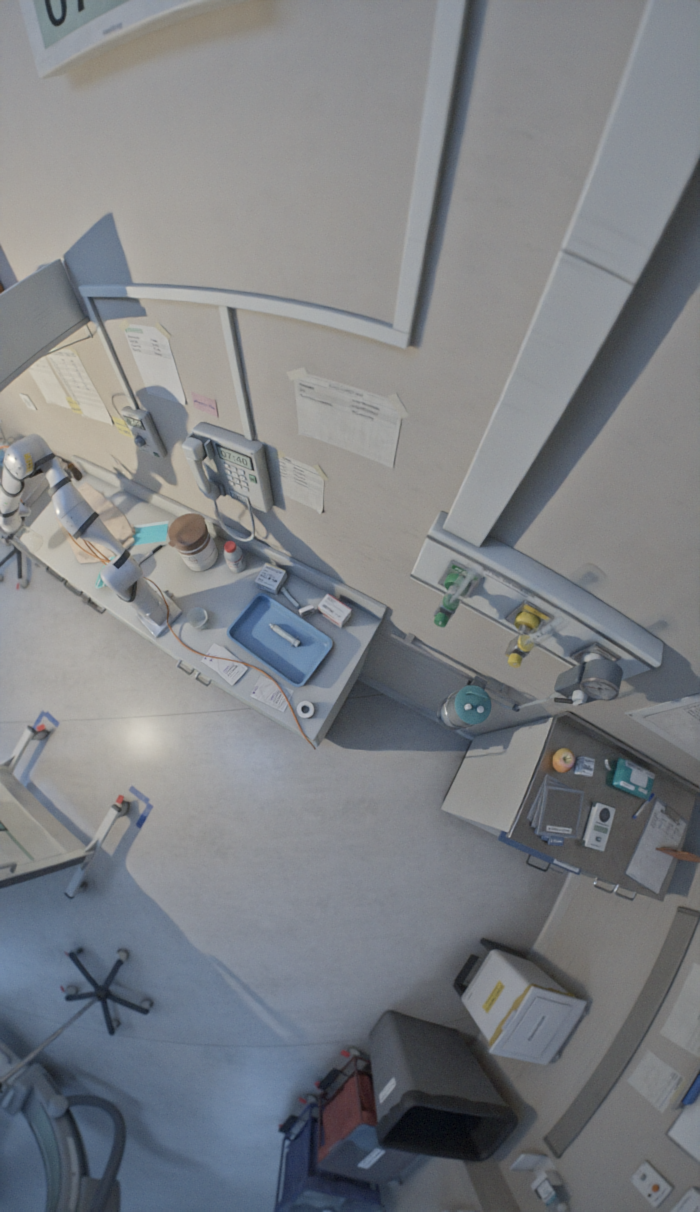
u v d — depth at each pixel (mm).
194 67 137
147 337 621
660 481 395
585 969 1185
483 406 469
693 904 909
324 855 1788
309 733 1137
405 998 1504
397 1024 1339
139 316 572
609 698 643
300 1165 791
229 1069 1290
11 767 1681
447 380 462
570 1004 1004
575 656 749
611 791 1081
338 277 386
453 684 1484
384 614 1261
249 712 2033
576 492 501
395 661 1605
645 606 593
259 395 662
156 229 379
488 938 1626
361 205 284
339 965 1574
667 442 347
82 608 2207
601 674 620
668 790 1074
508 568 666
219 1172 927
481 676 1276
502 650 1046
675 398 297
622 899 1280
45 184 297
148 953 1531
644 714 875
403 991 1520
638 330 264
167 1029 1361
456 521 650
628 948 1060
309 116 193
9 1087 787
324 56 123
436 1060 1086
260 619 1253
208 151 249
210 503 1195
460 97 138
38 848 1259
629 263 193
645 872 968
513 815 1098
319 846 1804
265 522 1124
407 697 1985
